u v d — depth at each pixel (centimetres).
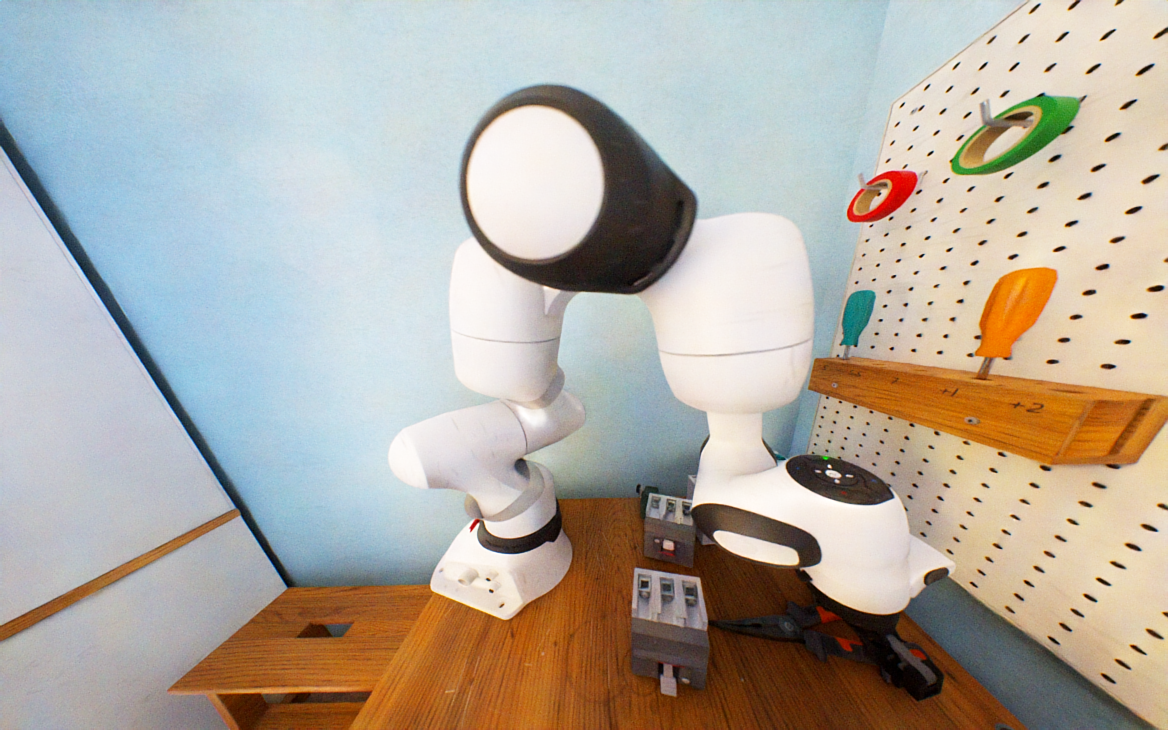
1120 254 19.2
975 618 29.6
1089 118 20.2
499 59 36.9
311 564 69.9
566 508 55.5
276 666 49.3
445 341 50.1
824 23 35.8
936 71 28.9
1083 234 20.7
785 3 35.1
